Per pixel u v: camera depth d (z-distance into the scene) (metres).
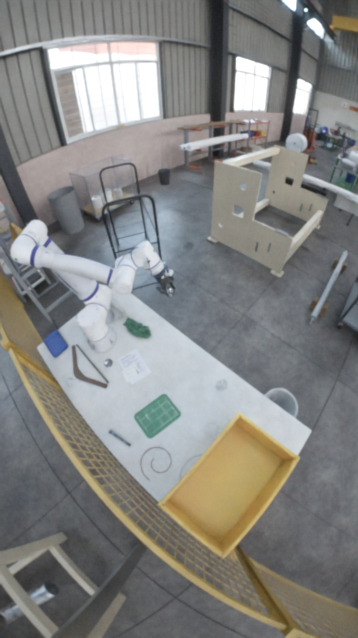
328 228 3.792
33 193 3.410
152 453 1.100
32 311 2.697
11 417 1.863
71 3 1.220
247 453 1.082
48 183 3.527
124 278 1.064
